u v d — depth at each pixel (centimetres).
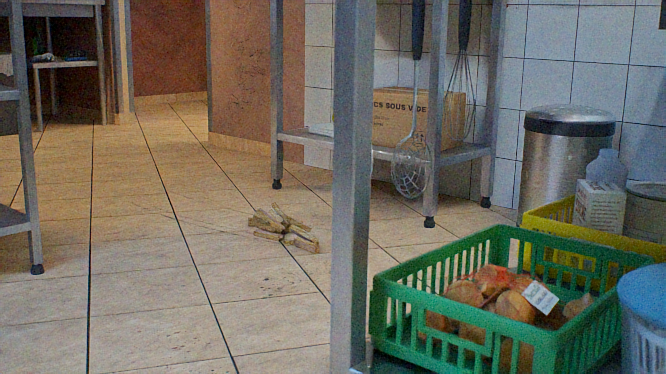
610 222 133.2
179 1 585.1
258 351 155.8
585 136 224.0
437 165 245.7
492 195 280.1
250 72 371.0
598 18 242.9
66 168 335.8
